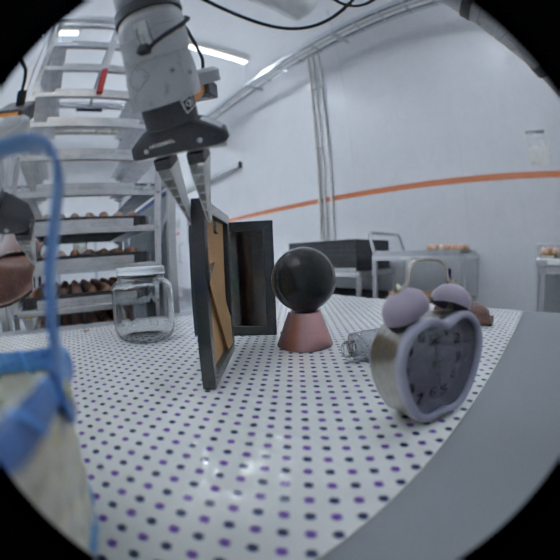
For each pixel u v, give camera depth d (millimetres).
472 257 1730
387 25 2212
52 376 99
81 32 1891
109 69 850
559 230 1423
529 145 1503
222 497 175
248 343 600
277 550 123
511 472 141
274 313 654
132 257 1029
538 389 248
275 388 381
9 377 137
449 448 204
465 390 263
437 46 1884
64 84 2793
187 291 6127
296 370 444
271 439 260
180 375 425
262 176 4045
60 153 806
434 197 2272
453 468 175
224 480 196
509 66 1410
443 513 129
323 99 3036
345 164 2970
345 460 218
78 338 603
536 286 1622
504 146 1686
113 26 803
